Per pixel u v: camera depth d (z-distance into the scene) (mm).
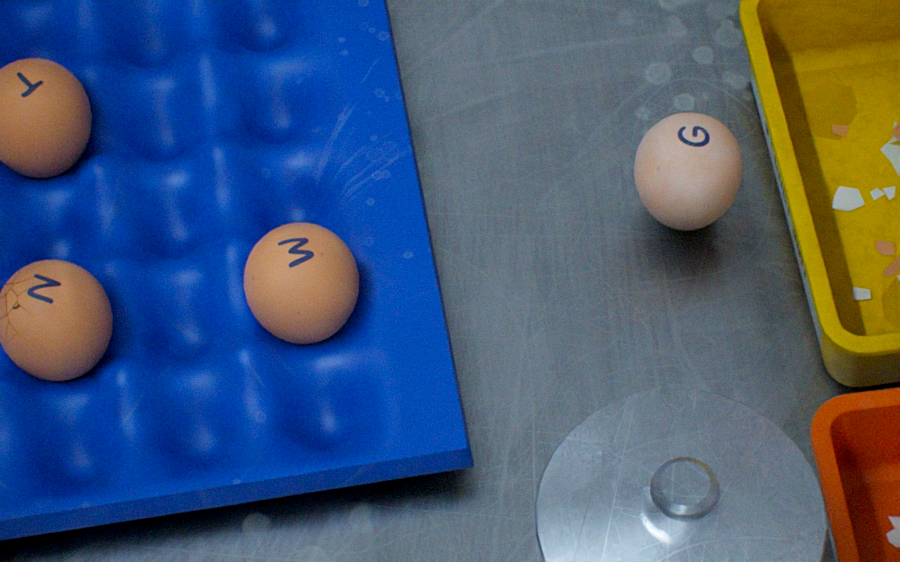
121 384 890
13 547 891
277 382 899
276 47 1002
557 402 918
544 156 977
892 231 951
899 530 882
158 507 876
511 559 885
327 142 952
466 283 947
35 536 894
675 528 757
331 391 908
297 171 953
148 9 1000
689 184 910
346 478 881
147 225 951
